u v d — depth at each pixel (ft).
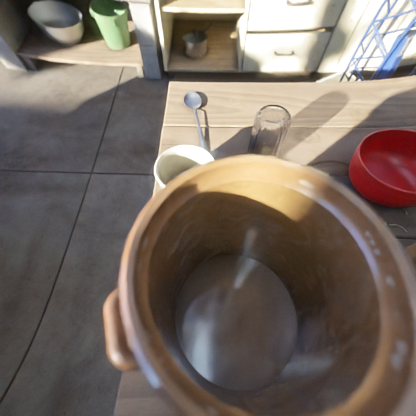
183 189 0.789
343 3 5.153
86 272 4.042
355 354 0.688
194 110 1.992
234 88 2.173
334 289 0.912
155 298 0.832
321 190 0.793
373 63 6.013
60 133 5.572
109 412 3.220
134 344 0.545
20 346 3.575
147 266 0.698
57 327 3.661
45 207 4.639
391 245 0.660
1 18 6.192
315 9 5.179
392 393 0.546
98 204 4.673
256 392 1.026
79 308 3.778
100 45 6.675
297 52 5.769
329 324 0.934
